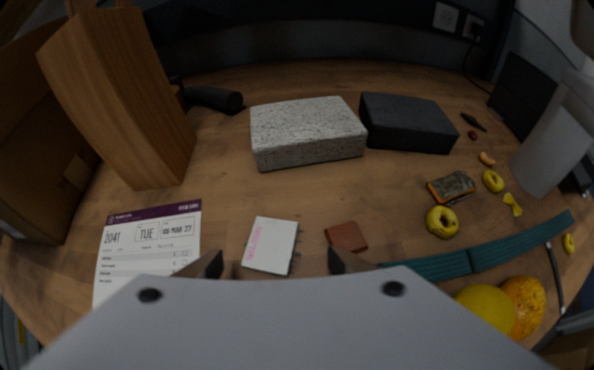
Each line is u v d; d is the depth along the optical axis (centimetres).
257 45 44.1
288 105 23.4
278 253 15.3
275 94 33.6
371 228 17.4
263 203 19.6
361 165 22.1
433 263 13.9
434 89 35.6
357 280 5.1
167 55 41.2
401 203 18.8
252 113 22.8
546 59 30.3
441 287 13.3
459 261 13.7
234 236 17.6
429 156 22.6
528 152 16.5
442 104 31.4
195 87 30.7
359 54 47.8
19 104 7.1
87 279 13.8
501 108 28.2
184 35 35.6
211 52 43.7
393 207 18.5
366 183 20.5
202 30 35.7
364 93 25.1
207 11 31.7
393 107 22.7
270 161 20.7
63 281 12.9
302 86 35.2
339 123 20.6
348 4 33.2
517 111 23.8
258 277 15.2
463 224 16.6
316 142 19.6
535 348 36.0
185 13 30.7
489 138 25.2
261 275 15.3
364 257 15.8
